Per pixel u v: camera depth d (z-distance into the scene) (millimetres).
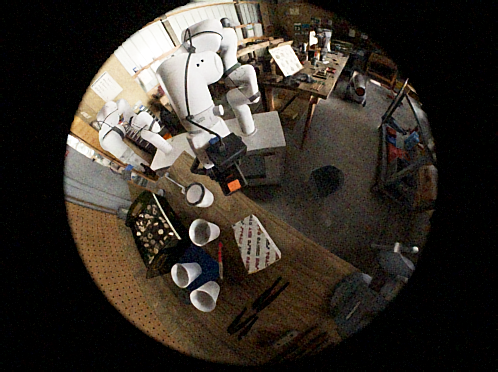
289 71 829
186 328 207
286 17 2057
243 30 2042
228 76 415
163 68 99
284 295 277
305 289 271
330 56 1092
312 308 233
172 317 220
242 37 2295
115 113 320
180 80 121
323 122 1595
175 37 1209
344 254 888
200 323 260
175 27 1057
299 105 1555
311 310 230
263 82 884
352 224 984
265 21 2096
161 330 139
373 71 1955
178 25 1063
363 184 1105
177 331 176
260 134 741
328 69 852
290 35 2767
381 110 1446
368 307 109
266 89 969
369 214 959
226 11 1334
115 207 443
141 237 372
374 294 125
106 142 251
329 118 1605
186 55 102
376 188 951
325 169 1128
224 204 455
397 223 781
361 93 1266
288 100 1655
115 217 394
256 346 190
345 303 181
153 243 354
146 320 139
